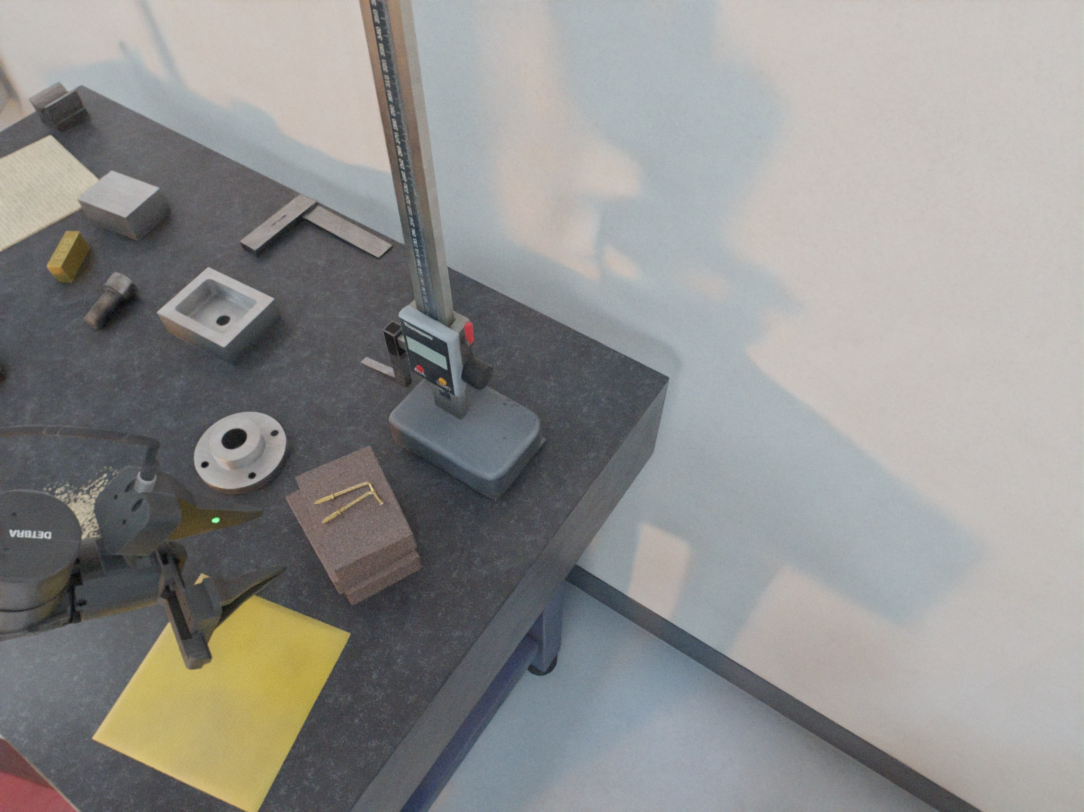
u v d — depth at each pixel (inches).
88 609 20.58
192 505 23.64
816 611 45.69
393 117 19.29
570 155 31.70
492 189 35.99
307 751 24.22
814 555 41.73
